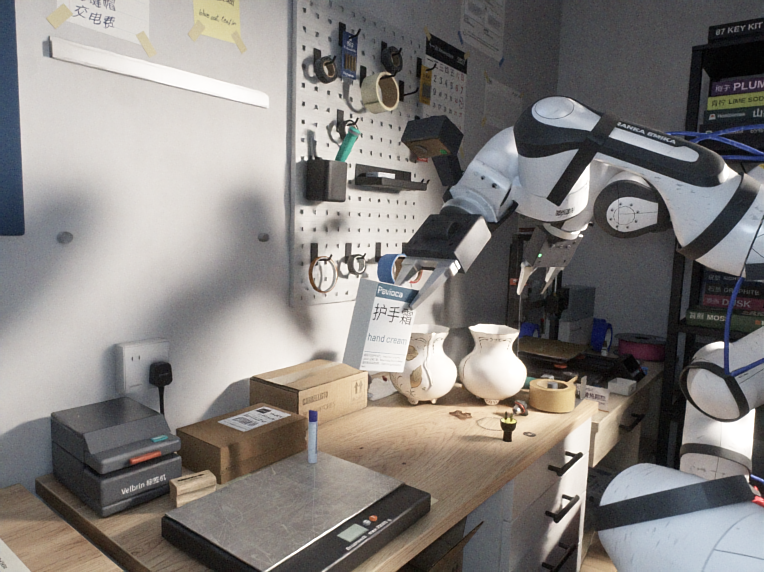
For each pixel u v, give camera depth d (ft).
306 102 4.030
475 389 4.124
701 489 1.372
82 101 2.892
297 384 3.611
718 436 3.198
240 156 3.702
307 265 4.191
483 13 6.019
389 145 4.839
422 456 3.239
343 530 2.244
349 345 2.233
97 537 2.396
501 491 3.287
